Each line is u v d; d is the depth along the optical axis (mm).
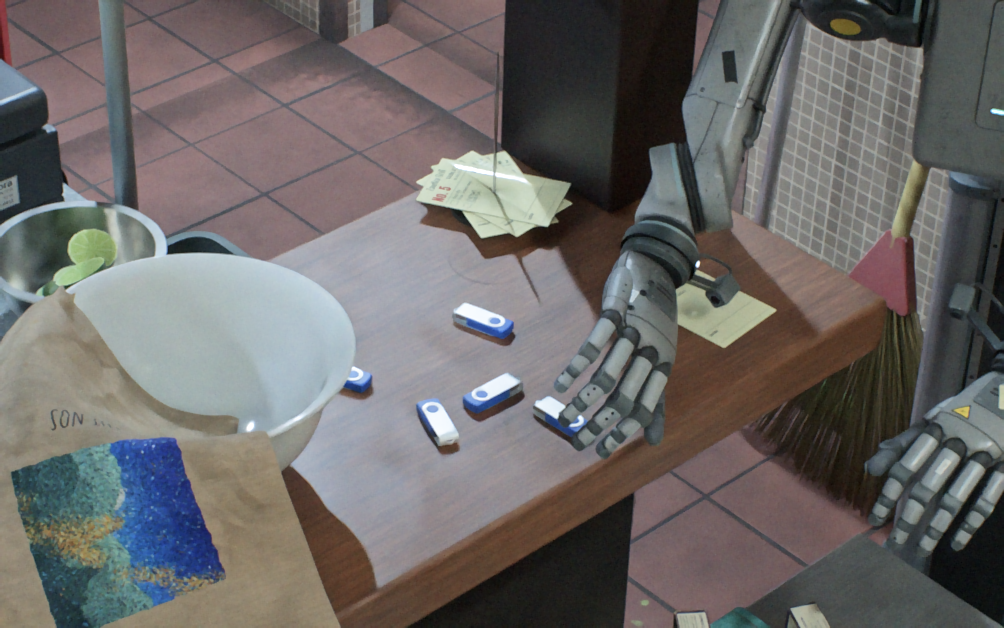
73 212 2170
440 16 4431
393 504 1861
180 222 3866
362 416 1948
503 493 1875
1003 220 2590
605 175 2172
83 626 1731
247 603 1752
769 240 2167
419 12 4442
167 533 1732
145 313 1903
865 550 2155
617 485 1936
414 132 4104
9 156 2189
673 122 2192
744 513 3324
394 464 1900
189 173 3983
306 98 4185
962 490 1850
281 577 1760
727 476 3387
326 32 4341
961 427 1867
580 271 2121
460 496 1871
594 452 1918
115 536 1729
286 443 1778
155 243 2126
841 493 3331
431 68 4279
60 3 4435
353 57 4302
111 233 2177
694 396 1980
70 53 4290
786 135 3534
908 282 3175
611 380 1872
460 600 2371
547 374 1999
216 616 1745
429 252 2138
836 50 3388
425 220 2179
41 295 2116
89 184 3949
